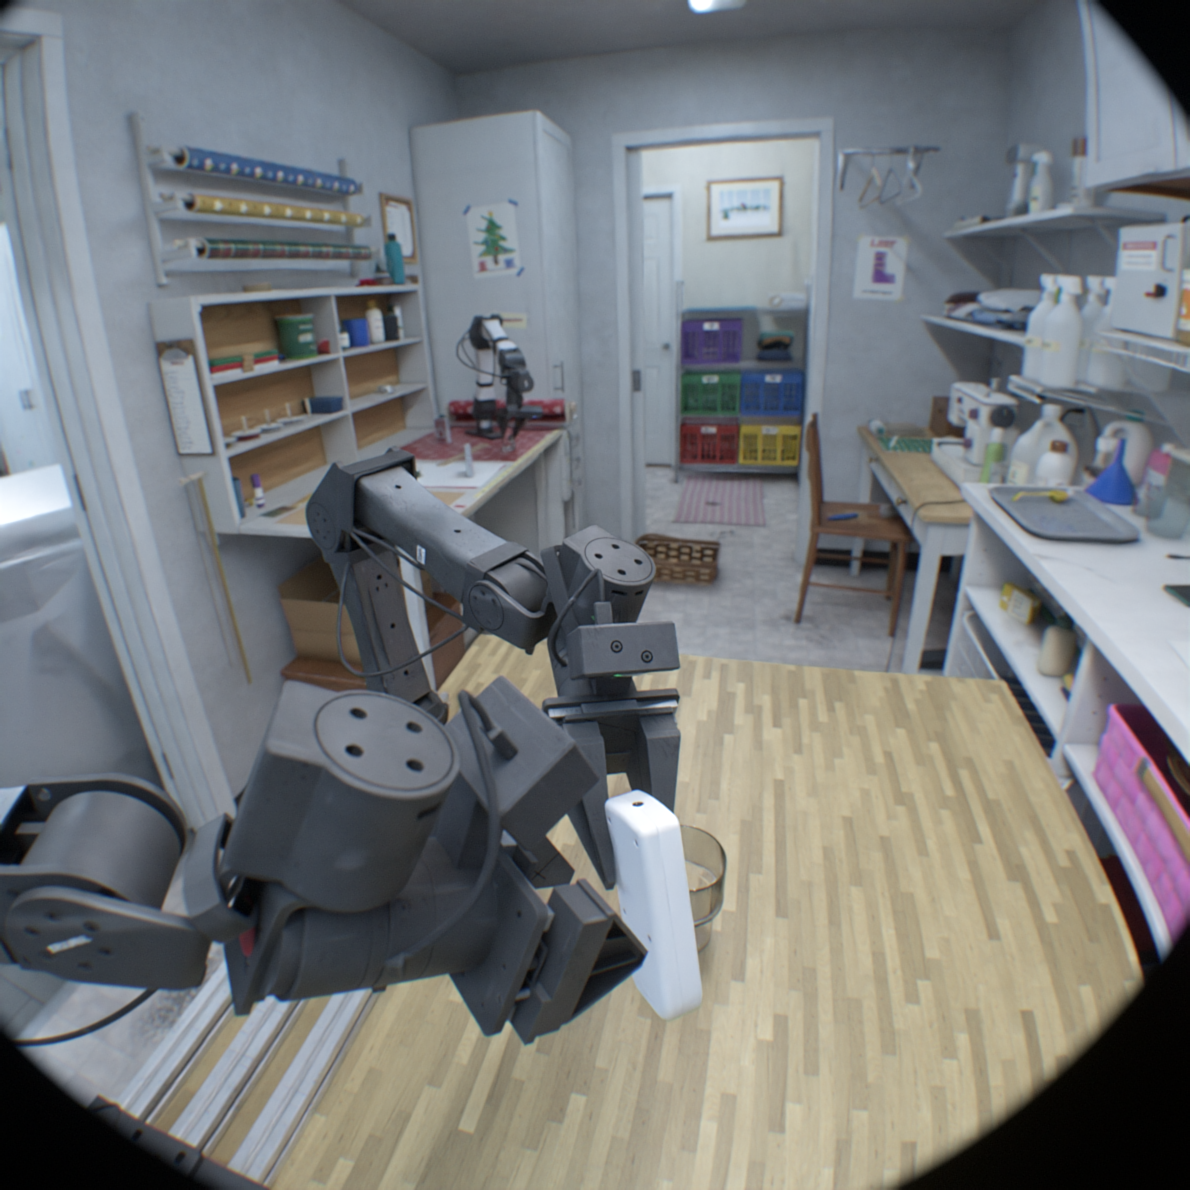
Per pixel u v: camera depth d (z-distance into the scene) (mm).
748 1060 525
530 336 2745
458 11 2220
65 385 1334
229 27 1597
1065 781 977
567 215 2930
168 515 1562
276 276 1895
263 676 1923
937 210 2630
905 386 2913
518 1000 283
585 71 2815
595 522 3568
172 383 1502
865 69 2516
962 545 1890
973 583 1510
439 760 242
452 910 272
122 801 240
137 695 1643
